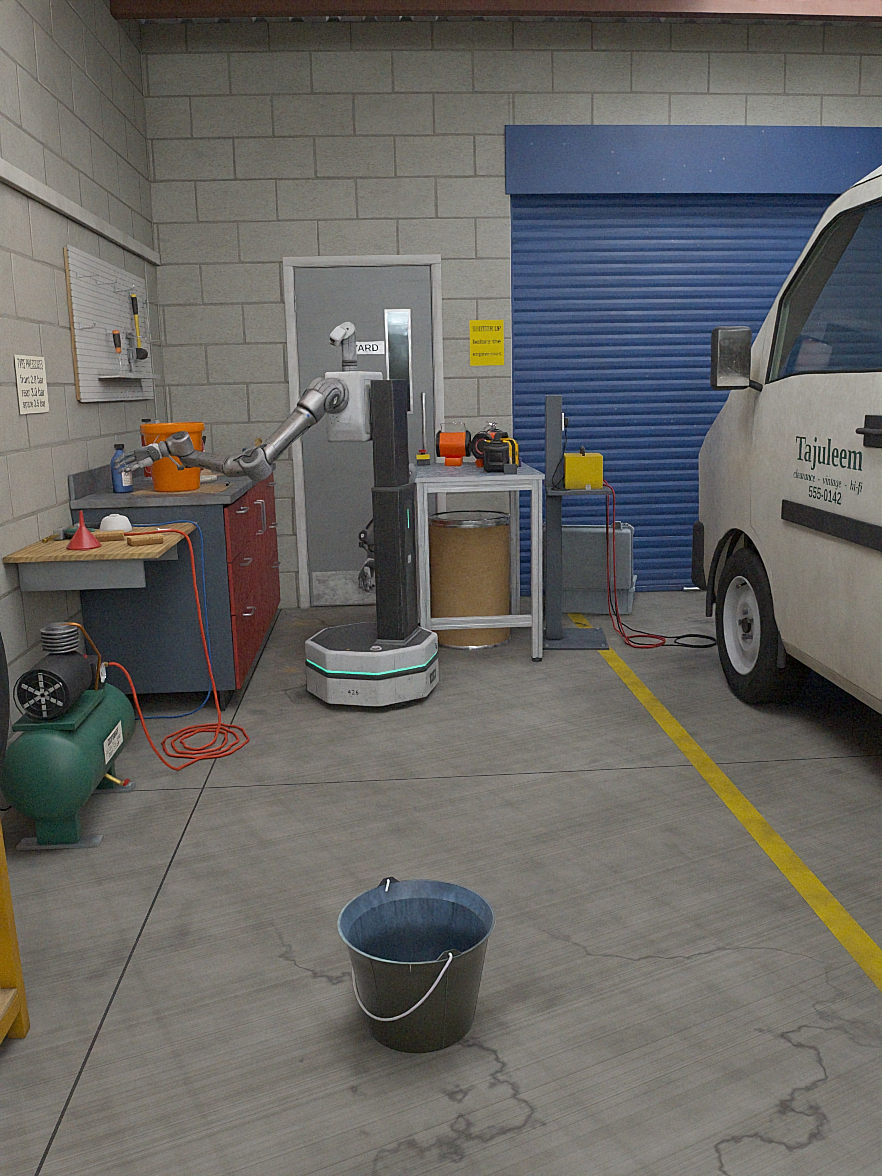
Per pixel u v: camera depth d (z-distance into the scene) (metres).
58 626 2.884
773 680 3.691
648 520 6.025
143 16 4.610
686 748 3.481
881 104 5.480
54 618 3.573
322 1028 1.992
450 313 5.573
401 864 2.684
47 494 3.543
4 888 1.905
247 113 5.279
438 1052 1.911
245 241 5.418
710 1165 1.607
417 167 5.395
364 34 5.232
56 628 2.873
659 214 5.694
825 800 3.018
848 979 2.105
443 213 5.455
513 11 4.687
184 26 5.166
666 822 2.900
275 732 3.748
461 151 5.393
